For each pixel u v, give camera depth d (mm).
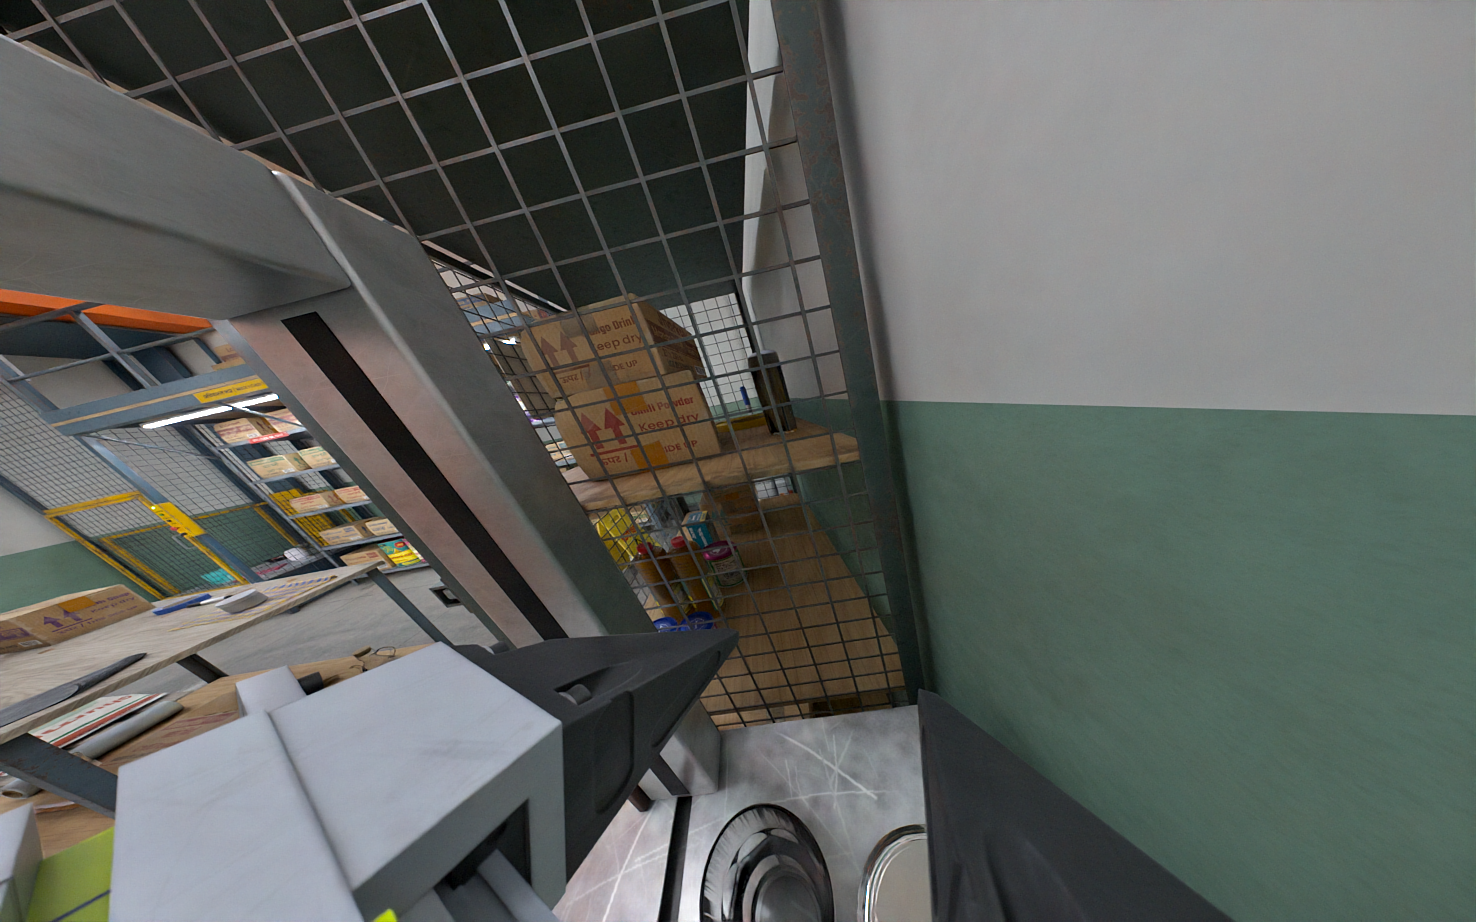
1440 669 80
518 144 232
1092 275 124
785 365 866
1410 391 73
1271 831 126
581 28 295
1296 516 94
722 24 315
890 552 377
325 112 319
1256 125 80
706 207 603
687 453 466
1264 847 130
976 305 183
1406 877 96
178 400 1791
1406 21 62
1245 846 137
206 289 113
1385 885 101
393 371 145
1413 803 91
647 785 289
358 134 346
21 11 221
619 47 316
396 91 219
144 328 2257
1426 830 90
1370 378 77
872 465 332
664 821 284
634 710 61
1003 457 200
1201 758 143
